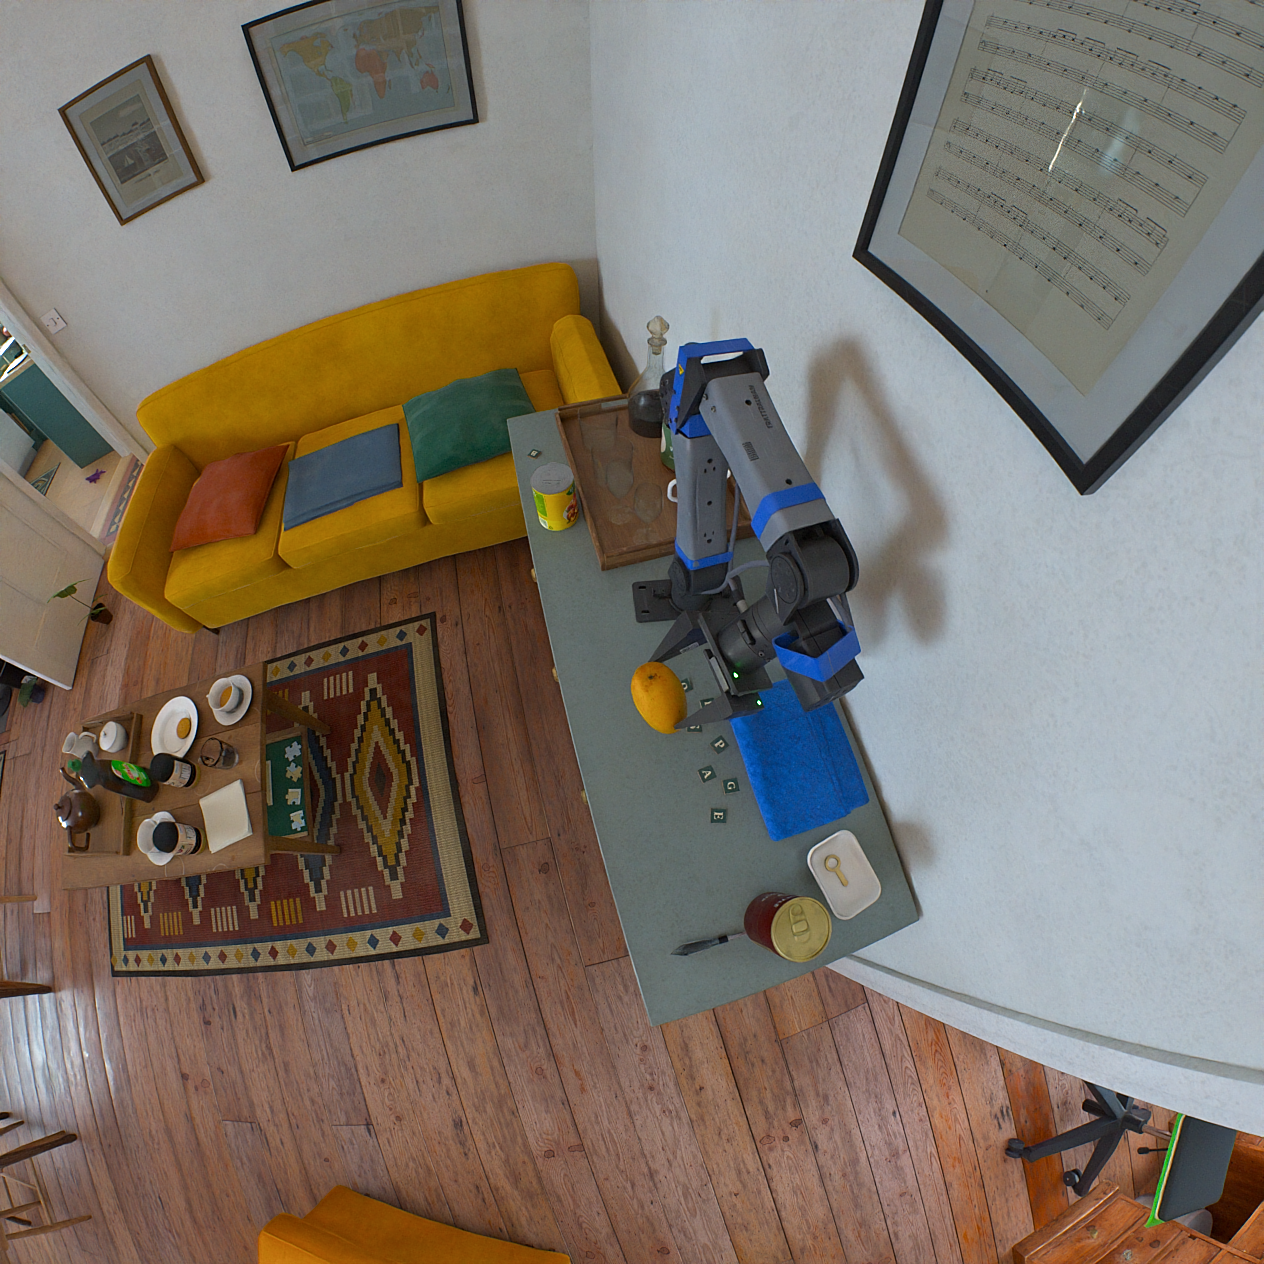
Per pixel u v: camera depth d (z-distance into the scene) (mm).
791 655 446
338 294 1339
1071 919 342
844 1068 1102
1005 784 429
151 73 432
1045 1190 817
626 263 1227
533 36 783
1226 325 128
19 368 1371
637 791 687
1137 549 247
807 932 513
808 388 614
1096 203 169
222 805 942
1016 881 421
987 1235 773
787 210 494
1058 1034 331
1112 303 194
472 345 1561
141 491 1224
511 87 911
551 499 793
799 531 450
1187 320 152
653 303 1118
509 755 1494
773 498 399
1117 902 289
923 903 610
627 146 899
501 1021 1158
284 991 1127
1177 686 232
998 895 451
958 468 405
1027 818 401
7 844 1143
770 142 455
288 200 976
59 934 1044
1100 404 233
